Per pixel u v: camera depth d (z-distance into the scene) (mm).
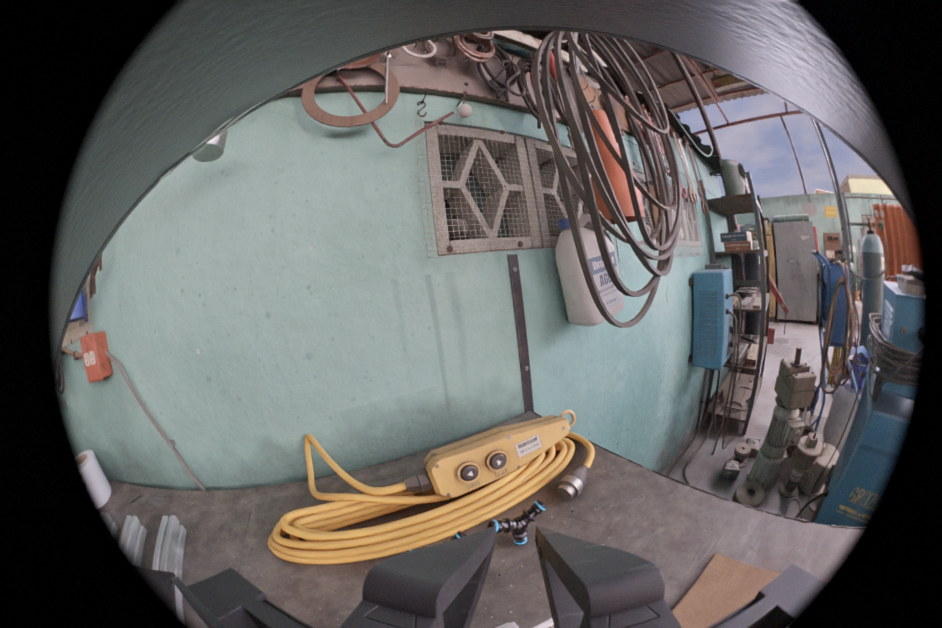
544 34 557
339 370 449
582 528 262
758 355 1132
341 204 435
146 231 207
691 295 1200
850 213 1169
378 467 444
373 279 475
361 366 469
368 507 305
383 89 435
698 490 250
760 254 1054
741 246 1208
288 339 400
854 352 432
